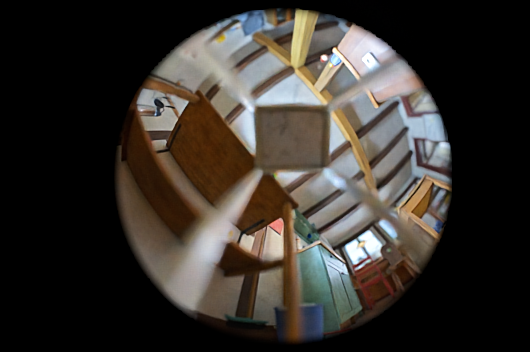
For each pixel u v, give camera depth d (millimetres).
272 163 597
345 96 270
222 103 1772
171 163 578
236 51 1289
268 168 571
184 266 70
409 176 2314
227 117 1770
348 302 434
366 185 2413
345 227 2921
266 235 1089
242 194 294
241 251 356
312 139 551
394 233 124
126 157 207
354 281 1610
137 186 263
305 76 1464
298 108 466
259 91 1613
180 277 54
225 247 354
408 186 2246
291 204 739
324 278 574
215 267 438
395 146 2006
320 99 1723
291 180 2364
